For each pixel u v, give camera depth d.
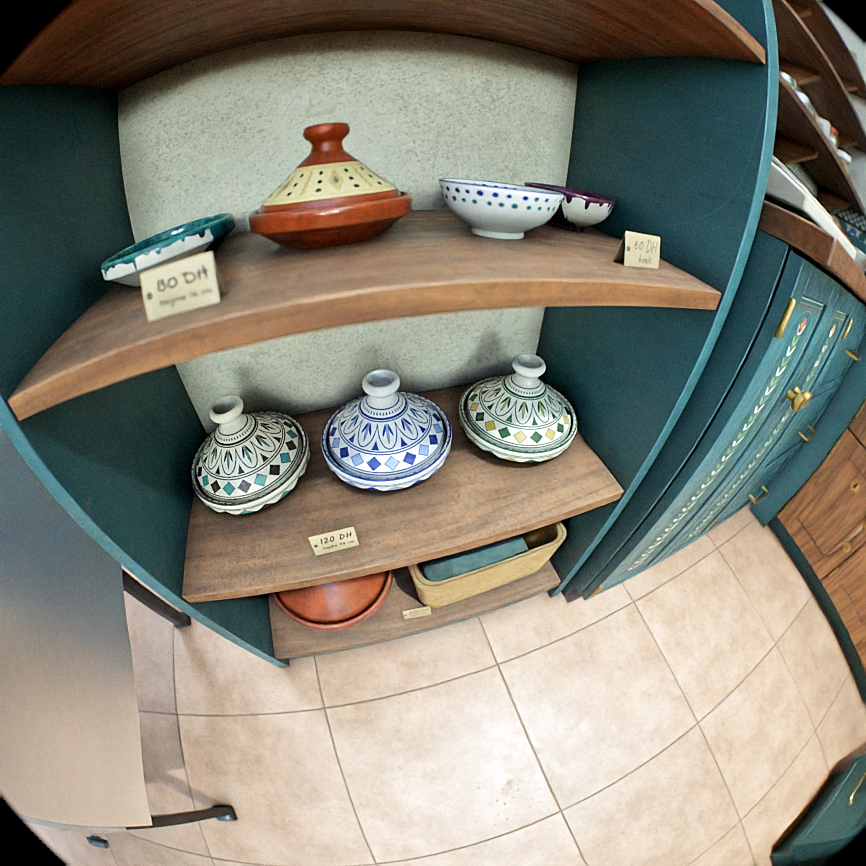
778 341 0.263
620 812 0.389
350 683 0.644
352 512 0.465
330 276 0.209
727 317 0.307
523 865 0.318
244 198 0.343
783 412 0.430
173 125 0.227
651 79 0.222
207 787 0.375
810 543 0.720
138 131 0.204
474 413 0.539
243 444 0.422
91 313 0.210
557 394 0.572
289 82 0.252
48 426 0.168
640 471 0.469
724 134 0.187
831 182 0.403
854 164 0.327
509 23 0.203
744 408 0.334
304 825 0.369
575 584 0.753
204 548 0.399
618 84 0.269
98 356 0.145
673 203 0.294
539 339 0.666
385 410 0.462
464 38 0.259
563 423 0.525
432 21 0.210
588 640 0.727
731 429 0.359
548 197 0.257
